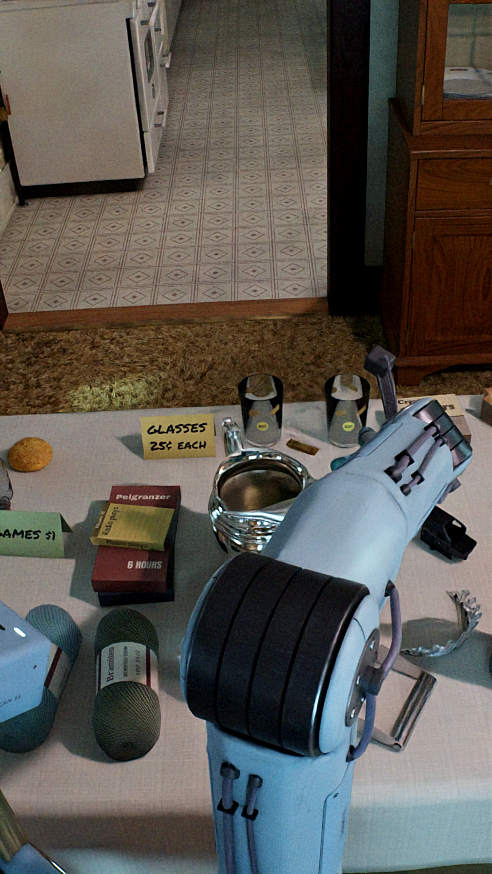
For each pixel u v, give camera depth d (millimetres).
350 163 2749
